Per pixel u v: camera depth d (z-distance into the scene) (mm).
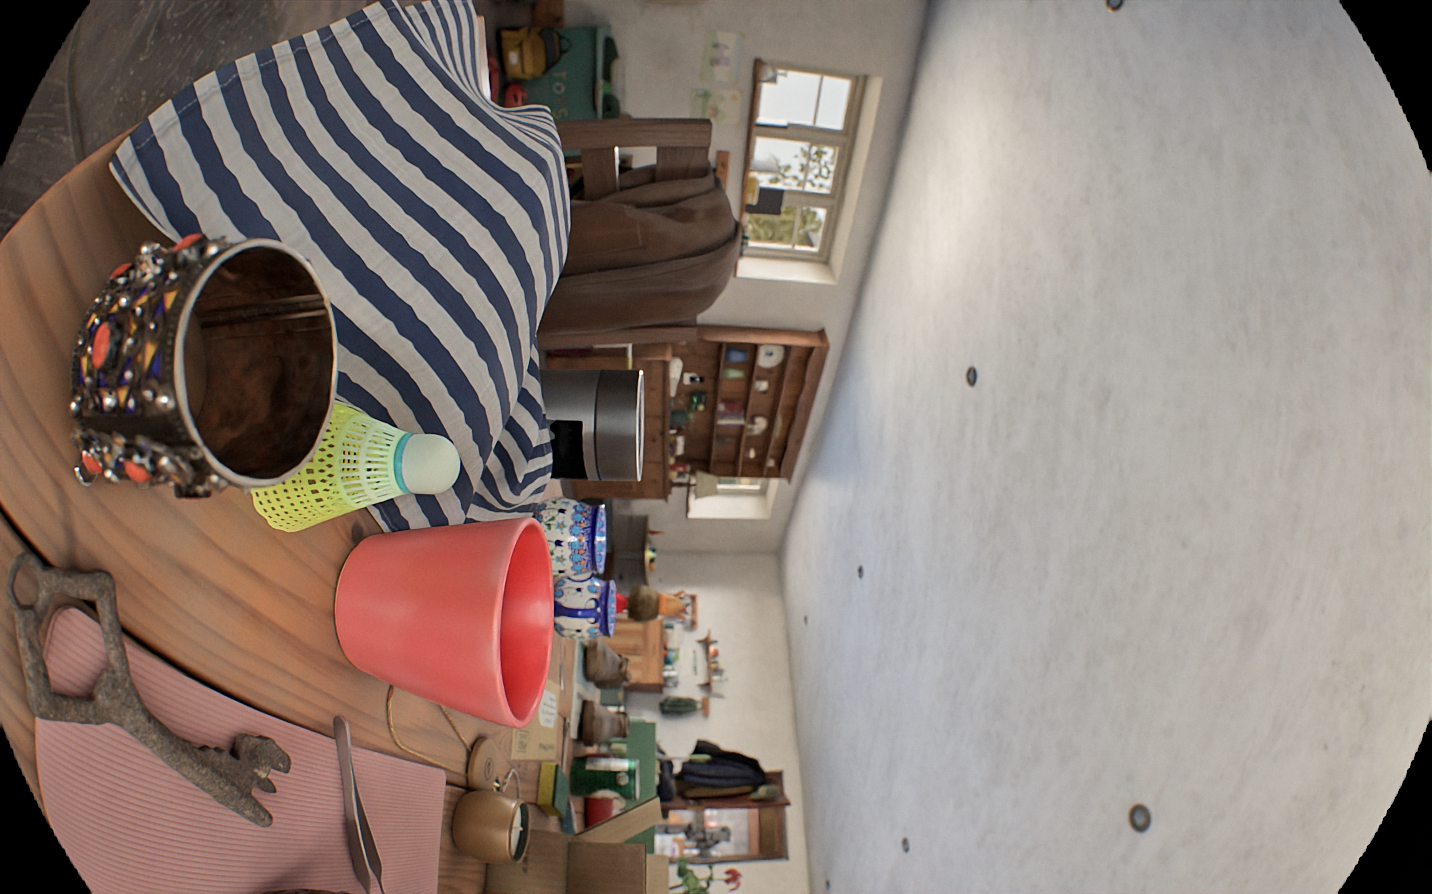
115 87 241
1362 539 411
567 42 1891
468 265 223
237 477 84
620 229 657
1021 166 1575
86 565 64
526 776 478
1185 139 806
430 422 237
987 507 1931
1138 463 1126
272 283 106
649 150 2751
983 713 1765
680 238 678
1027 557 1634
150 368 63
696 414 4401
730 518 5677
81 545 63
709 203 681
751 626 5597
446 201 210
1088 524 1327
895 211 2825
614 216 654
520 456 378
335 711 183
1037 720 1424
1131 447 1156
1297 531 594
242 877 85
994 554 1853
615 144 618
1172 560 972
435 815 254
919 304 2582
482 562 204
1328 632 461
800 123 2923
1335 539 486
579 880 321
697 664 5246
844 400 3891
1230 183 702
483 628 188
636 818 435
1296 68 363
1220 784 631
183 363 106
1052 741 1319
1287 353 625
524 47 1734
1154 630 997
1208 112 699
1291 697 516
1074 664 1300
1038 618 1526
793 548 5441
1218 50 581
